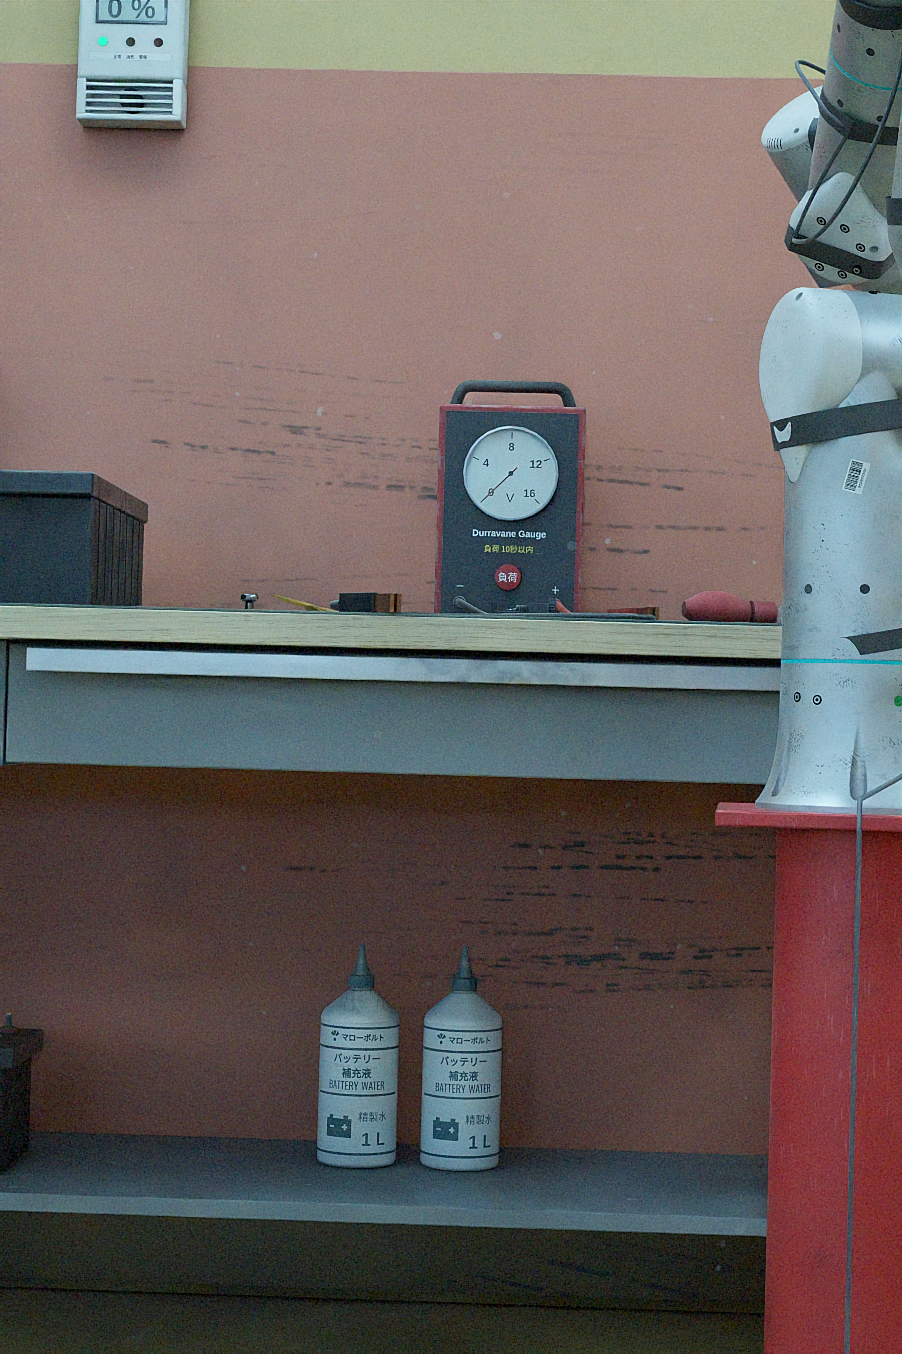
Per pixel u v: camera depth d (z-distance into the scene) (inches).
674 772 95.92
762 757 95.83
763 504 120.11
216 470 120.95
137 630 94.69
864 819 75.88
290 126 121.24
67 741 96.65
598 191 120.71
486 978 119.98
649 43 120.88
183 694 96.56
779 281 120.34
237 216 121.21
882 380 78.20
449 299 120.80
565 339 120.59
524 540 113.20
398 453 120.70
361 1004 111.17
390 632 94.40
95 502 100.21
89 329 121.30
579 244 120.68
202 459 120.99
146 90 121.02
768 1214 79.83
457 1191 105.92
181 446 121.03
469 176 120.91
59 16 121.79
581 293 120.62
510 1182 108.34
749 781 95.83
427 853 120.21
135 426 121.12
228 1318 113.60
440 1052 110.84
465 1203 103.32
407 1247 119.76
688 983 119.68
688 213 120.55
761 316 120.33
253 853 120.46
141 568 112.33
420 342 120.80
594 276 120.62
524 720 96.14
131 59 119.74
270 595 120.73
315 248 121.06
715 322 120.39
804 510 79.09
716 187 120.54
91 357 121.27
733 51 120.75
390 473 120.69
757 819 76.24
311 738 96.37
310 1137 120.06
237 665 95.18
